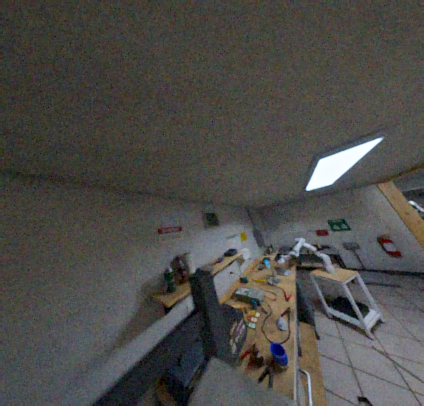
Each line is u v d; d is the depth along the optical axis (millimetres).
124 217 796
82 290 548
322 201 2888
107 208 742
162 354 149
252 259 2119
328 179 1341
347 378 980
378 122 573
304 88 362
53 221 559
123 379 124
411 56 324
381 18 248
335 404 860
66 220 592
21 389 380
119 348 566
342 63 315
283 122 479
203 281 227
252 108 399
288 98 385
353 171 1328
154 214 975
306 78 336
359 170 1327
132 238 785
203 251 1248
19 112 307
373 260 2382
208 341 205
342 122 533
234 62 279
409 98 462
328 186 1953
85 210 660
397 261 2210
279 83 337
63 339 467
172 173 735
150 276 782
